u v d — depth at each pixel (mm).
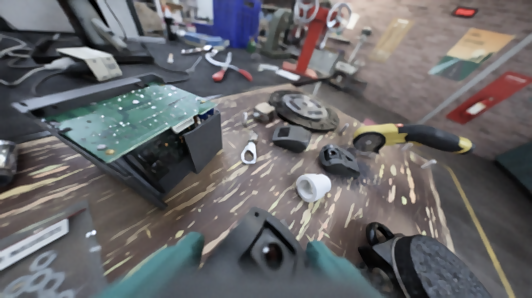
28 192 142
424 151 2106
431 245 136
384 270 140
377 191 261
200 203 179
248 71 704
